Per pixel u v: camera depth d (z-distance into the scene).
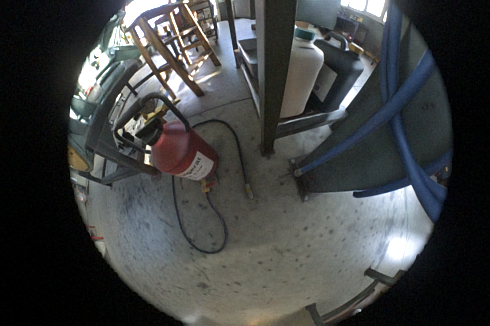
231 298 0.191
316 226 0.387
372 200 0.393
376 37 1.003
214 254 0.335
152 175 0.465
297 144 0.557
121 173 0.316
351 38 1.614
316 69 0.215
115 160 0.204
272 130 0.344
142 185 0.455
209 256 0.327
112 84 0.250
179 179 0.489
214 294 0.194
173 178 0.482
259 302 0.182
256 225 0.406
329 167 0.264
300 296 0.188
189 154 0.291
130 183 0.448
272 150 0.528
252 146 0.559
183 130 0.286
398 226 0.236
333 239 0.344
